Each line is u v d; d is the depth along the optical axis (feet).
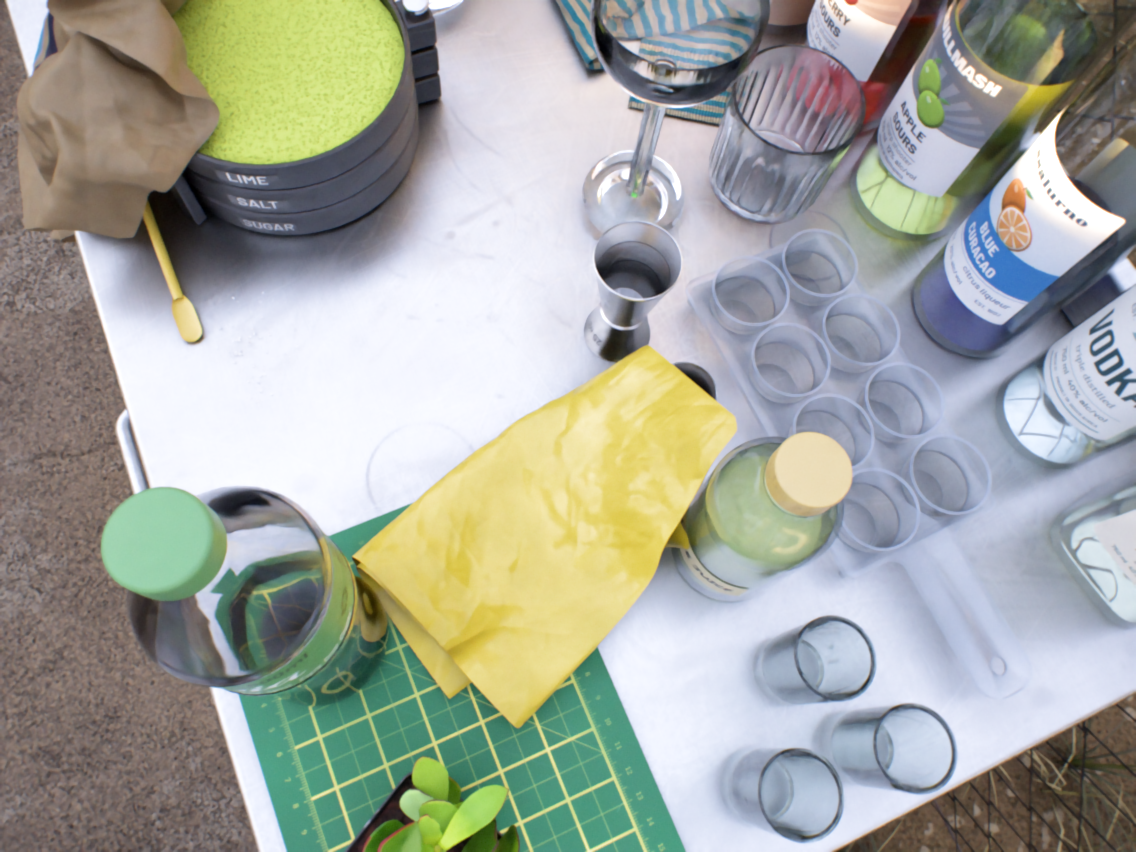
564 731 1.511
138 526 0.783
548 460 1.595
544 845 1.450
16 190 5.022
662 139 1.946
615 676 1.559
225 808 4.042
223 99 1.663
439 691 1.520
